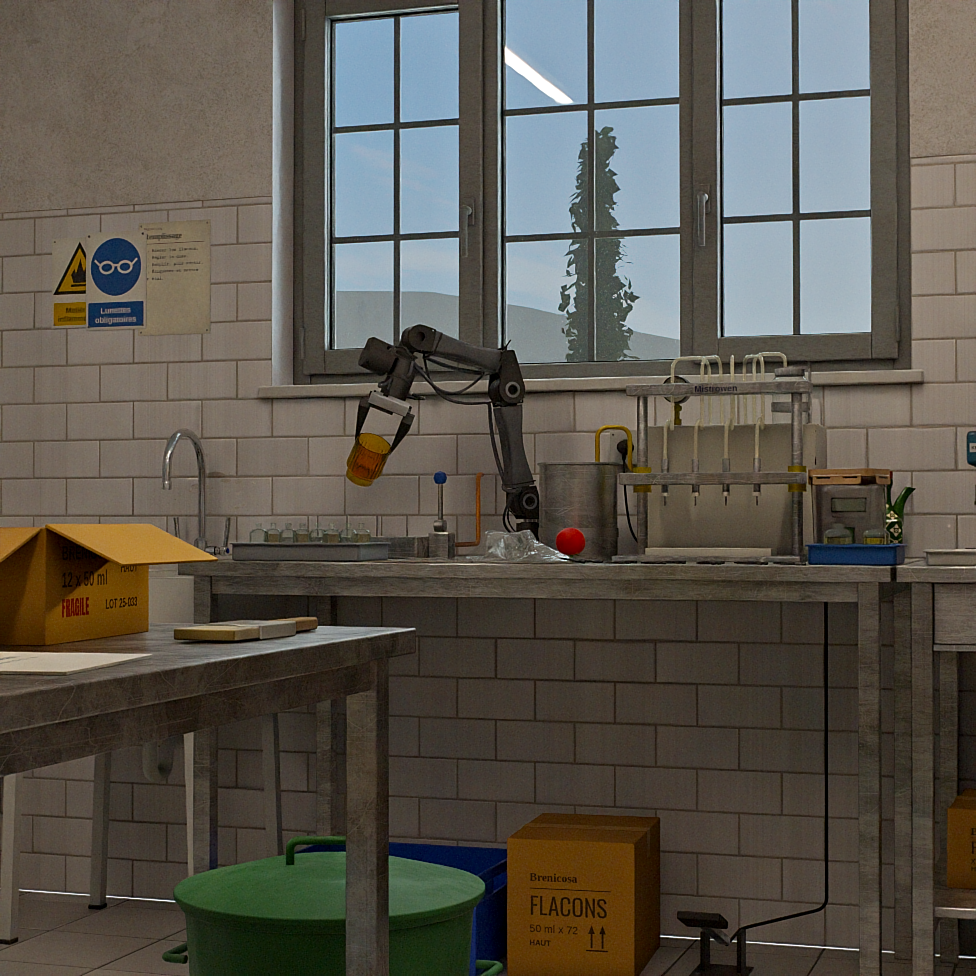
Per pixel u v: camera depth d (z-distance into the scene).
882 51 4.352
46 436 4.922
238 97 4.762
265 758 4.536
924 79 4.220
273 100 4.735
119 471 4.852
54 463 4.914
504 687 4.511
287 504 4.700
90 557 1.968
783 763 4.296
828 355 4.381
